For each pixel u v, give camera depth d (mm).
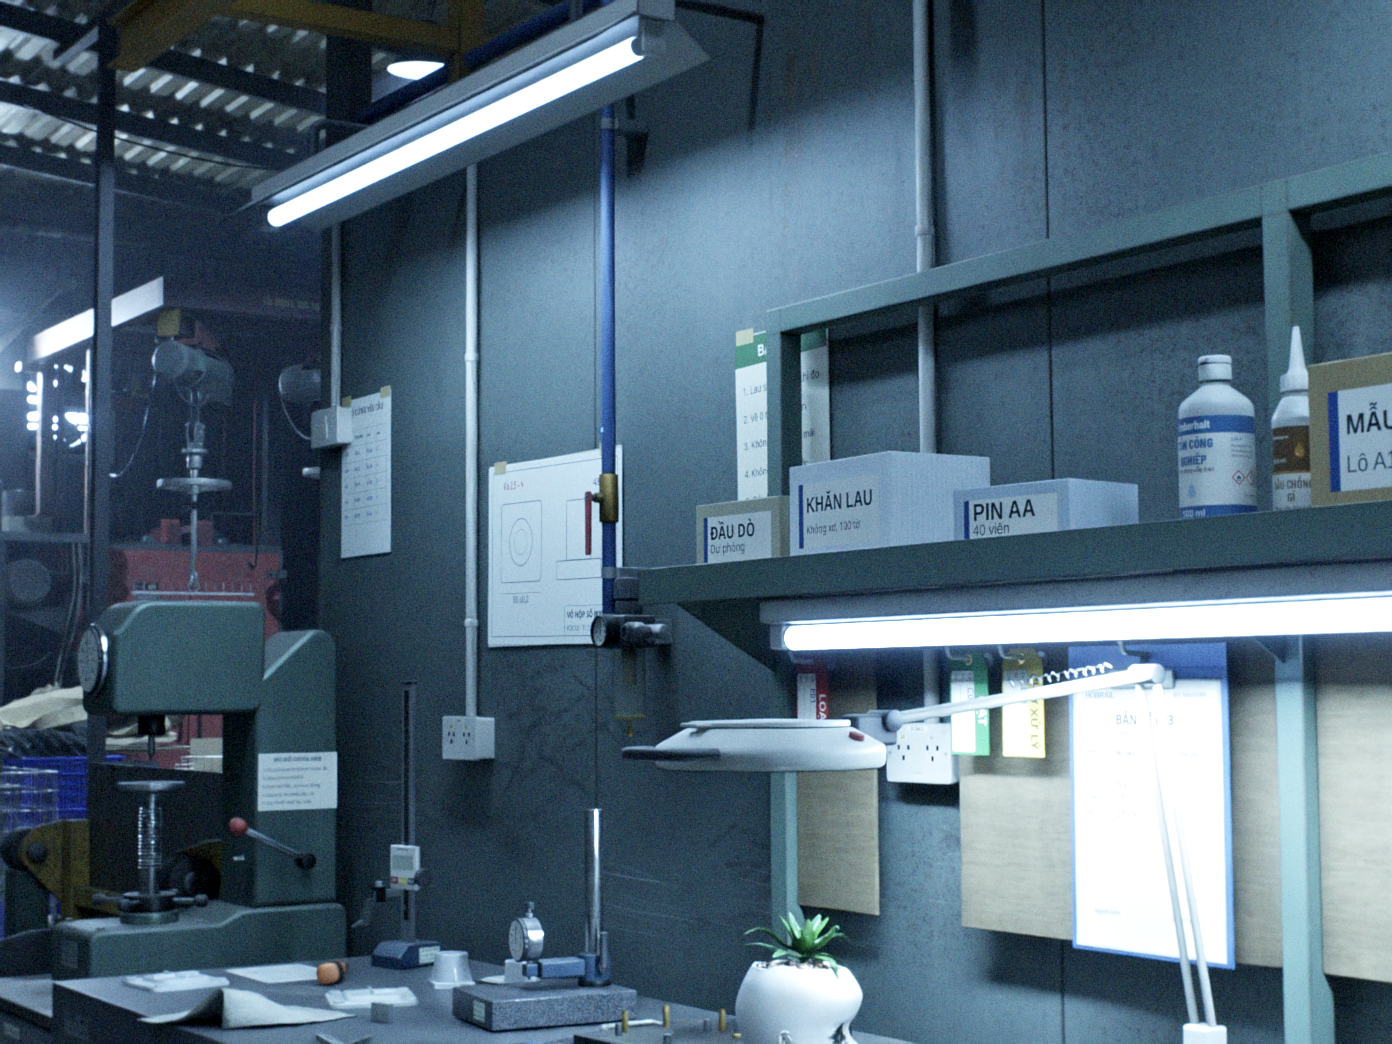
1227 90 2257
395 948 3318
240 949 3708
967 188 2599
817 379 2829
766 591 2469
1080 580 2075
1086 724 2297
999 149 2553
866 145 2767
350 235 4081
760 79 2971
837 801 2701
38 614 15725
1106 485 2185
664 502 3133
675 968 3063
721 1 3059
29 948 3952
